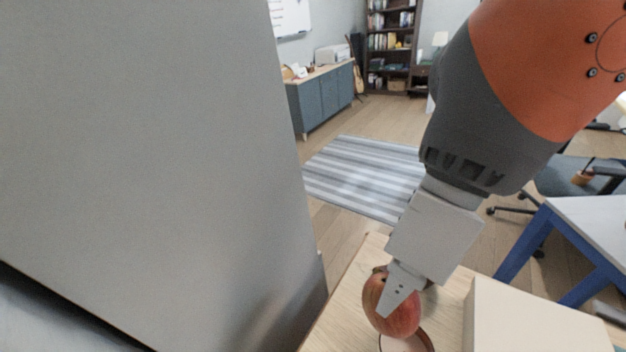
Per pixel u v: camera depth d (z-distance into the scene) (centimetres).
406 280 21.1
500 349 30.5
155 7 23.5
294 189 53.3
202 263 37.0
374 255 53.8
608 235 52.0
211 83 30.4
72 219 22.5
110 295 27.1
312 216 189.4
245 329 51.8
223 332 45.7
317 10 319.8
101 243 25.0
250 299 50.3
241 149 37.4
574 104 15.3
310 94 286.0
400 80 419.6
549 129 16.2
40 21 17.9
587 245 53.2
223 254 40.2
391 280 22.4
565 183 121.9
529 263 135.5
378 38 386.4
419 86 379.5
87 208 23.2
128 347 32.5
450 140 19.3
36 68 18.3
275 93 40.4
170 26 25.0
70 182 21.7
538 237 68.2
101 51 21.1
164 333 34.5
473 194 20.4
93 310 26.0
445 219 19.2
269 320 59.7
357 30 420.0
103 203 24.2
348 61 337.0
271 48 37.1
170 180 29.3
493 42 16.9
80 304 24.9
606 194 105.4
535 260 136.6
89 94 21.2
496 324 32.8
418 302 24.6
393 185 208.7
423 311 42.8
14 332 17.4
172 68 26.2
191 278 36.0
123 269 27.5
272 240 51.4
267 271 53.0
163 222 30.0
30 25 17.5
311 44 328.2
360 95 445.1
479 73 17.6
